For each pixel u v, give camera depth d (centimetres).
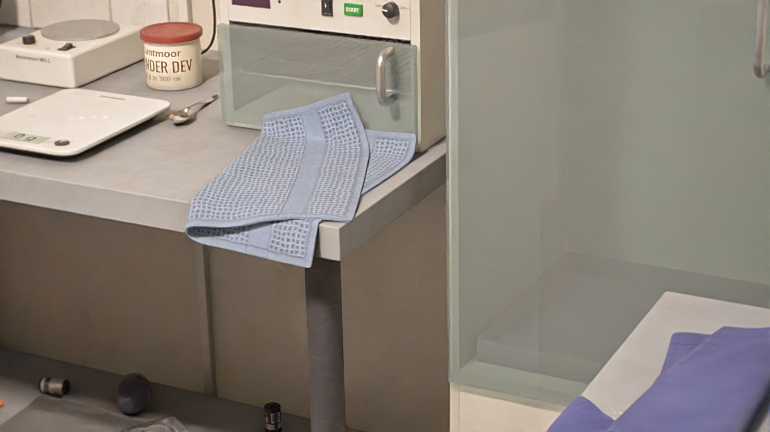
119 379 255.7
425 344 231.6
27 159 186.4
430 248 225.6
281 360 245.0
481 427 187.1
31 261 262.3
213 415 243.7
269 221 167.0
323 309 172.6
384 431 240.4
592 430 114.2
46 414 243.9
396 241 227.8
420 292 228.9
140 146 190.1
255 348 246.5
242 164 179.2
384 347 235.1
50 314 264.4
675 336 128.7
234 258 242.5
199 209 169.2
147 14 233.9
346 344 238.2
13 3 244.9
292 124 190.1
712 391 118.3
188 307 250.0
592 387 121.2
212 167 182.5
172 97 208.9
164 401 248.3
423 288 228.4
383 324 233.8
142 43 225.1
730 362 122.7
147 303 253.7
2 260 265.3
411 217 225.3
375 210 171.2
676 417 115.3
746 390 117.2
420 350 232.3
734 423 111.6
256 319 244.5
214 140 191.7
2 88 214.3
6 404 248.4
